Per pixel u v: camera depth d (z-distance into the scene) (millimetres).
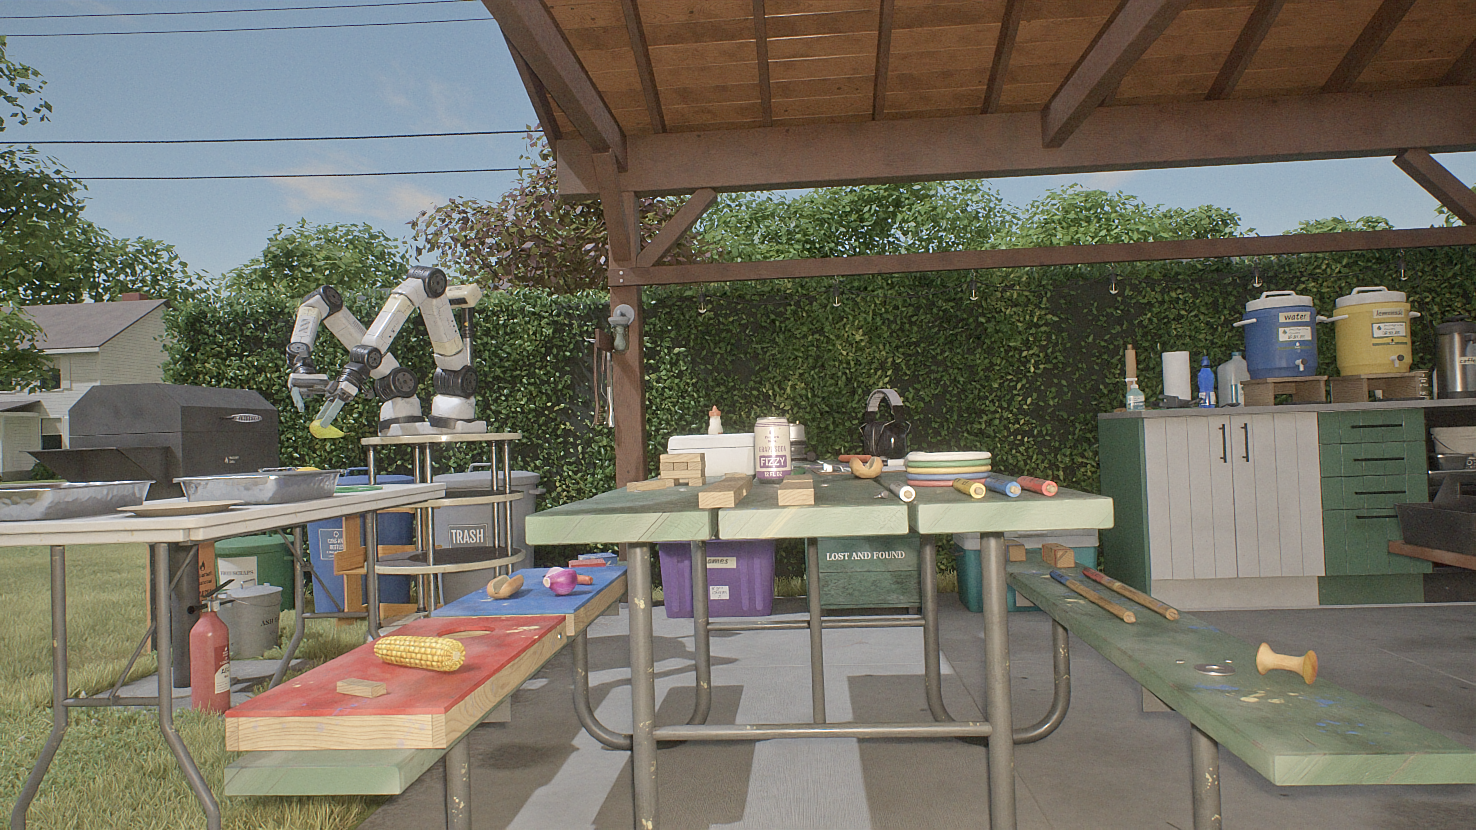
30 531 1741
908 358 4930
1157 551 3948
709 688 2461
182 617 3280
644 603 1590
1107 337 4868
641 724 1583
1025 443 4873
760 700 2895
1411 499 3879
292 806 2081
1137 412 3976
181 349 5258
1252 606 3979
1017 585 2372
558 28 3325
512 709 2897
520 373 5100
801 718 2698
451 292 3491
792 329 4957
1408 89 4333
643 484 1585
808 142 4529
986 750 2375
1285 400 4789
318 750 1213
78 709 2828
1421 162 4347
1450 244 4270
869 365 4960
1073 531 4094
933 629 2413
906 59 4318
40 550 8274
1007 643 1550
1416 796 1995
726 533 1122
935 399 4936
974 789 2123
